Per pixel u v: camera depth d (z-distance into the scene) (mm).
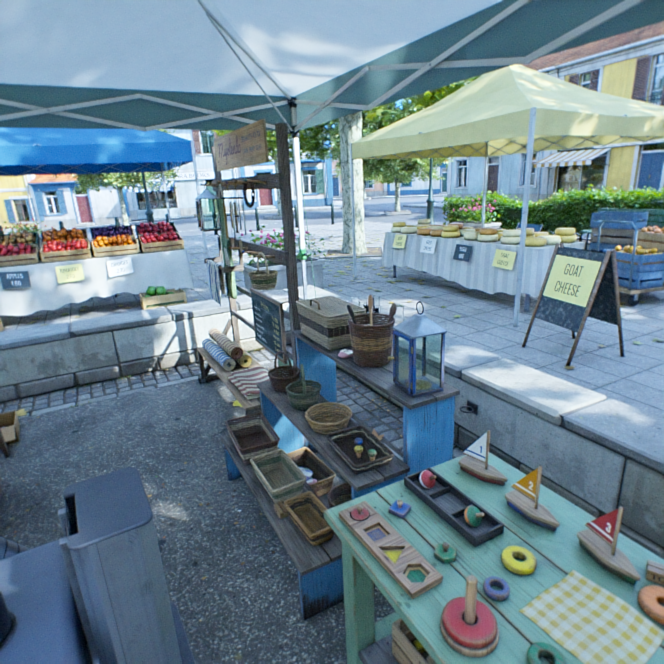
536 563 1087
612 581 1050
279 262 2615
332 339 2218
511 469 1468
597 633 933
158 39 2348
